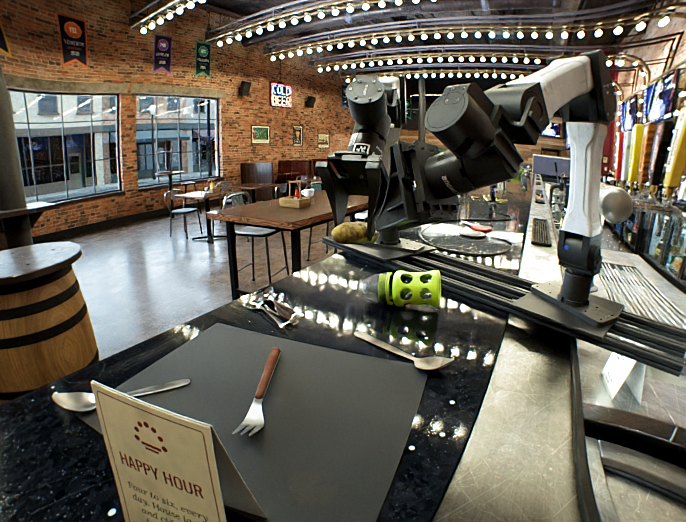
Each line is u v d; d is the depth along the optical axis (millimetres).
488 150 348
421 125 11375
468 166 382
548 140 13535
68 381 406
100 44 5922
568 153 12309
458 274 824
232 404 402
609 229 6868
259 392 404
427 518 246
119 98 6737
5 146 2326
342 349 539
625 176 1145
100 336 2536
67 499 244
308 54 12066
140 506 206
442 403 405
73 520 229
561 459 300
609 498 434
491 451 331
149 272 4121
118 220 7256
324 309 680
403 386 440
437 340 558
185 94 8172
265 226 2661
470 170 382
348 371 477
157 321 2877
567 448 313
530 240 1270
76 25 5431
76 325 1563
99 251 5058
